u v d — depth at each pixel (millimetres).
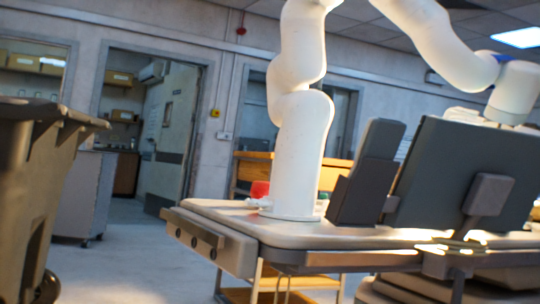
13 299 1633
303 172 903
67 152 1994
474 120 916
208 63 4985
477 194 698
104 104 7451
